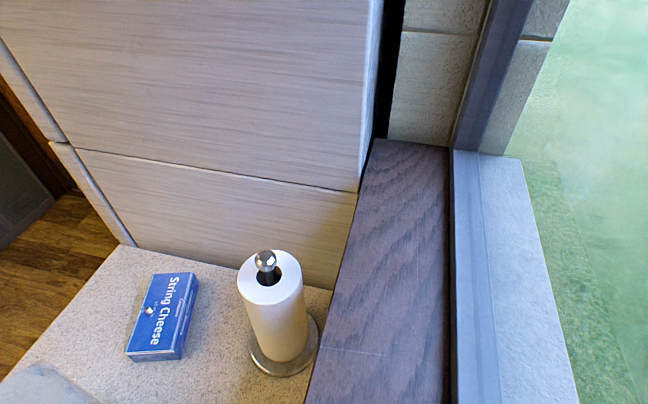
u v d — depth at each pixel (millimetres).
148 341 648
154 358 660
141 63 512
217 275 808
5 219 1994
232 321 726
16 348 1600
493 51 446
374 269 423
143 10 453
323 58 437
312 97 480
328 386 329
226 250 826
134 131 618
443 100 549
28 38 533
